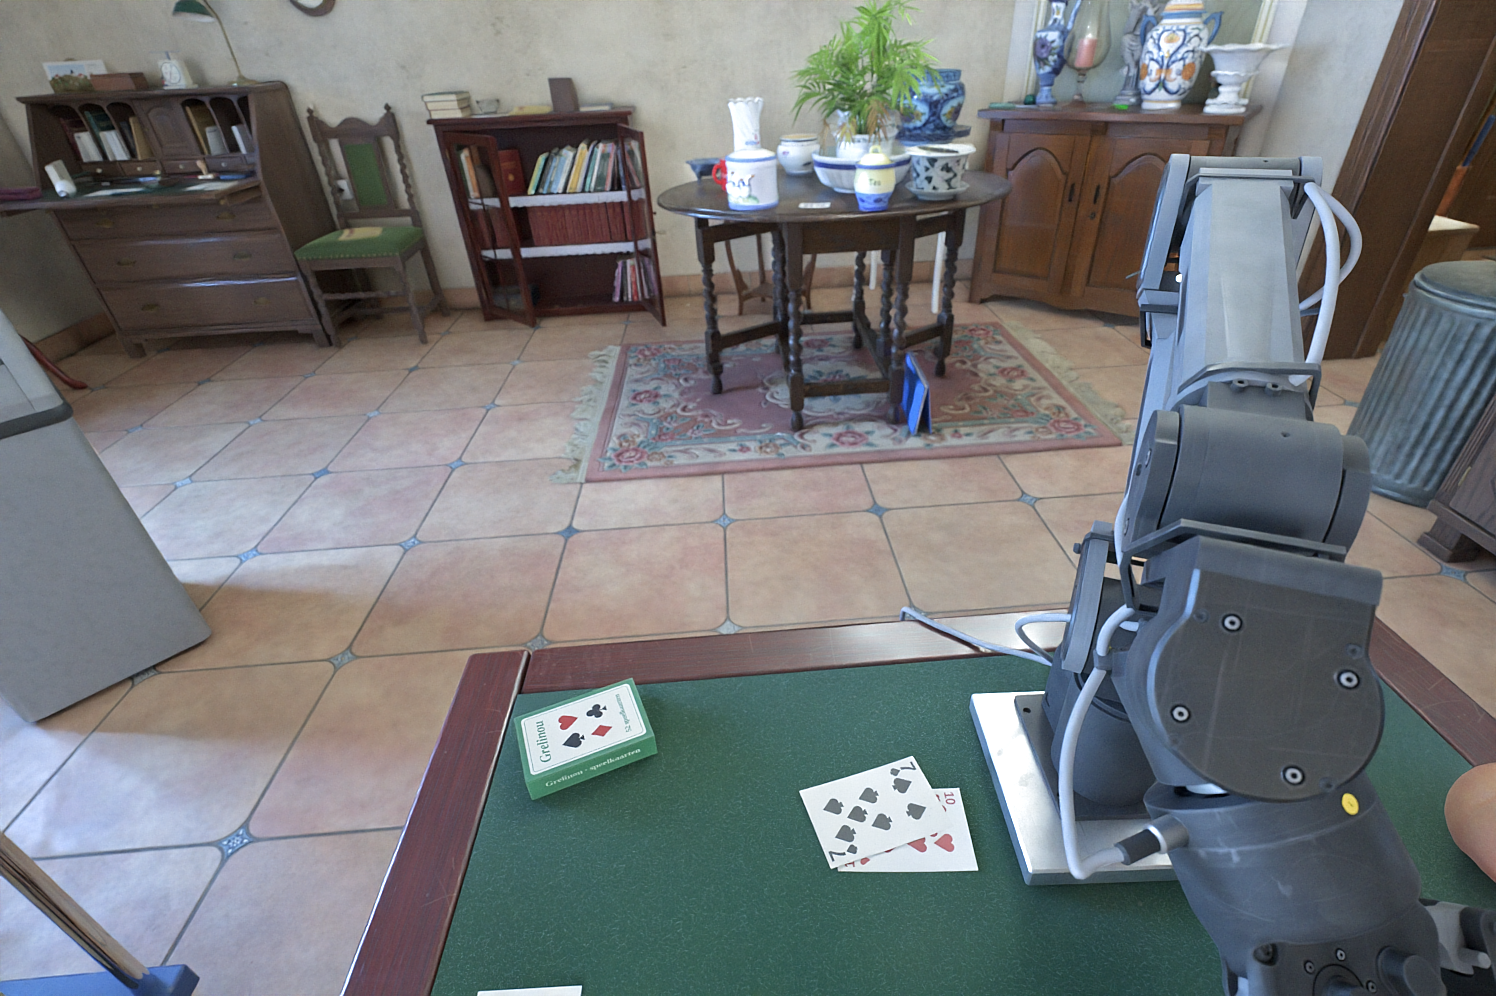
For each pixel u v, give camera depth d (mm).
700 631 1677
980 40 3296
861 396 2680
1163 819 263
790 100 3376
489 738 543
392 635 1703
